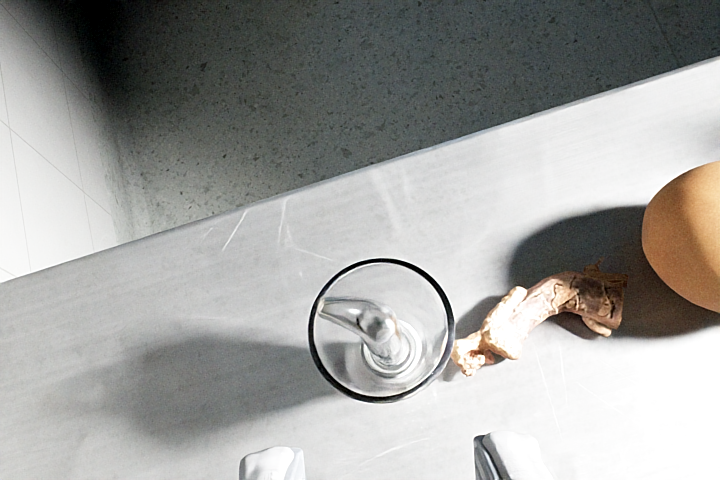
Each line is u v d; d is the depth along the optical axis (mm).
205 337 370
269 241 381
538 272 361
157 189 1406
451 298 362
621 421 337
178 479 351
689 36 1380
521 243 366
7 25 1105
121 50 1505
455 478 338
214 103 1447
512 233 368
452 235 371
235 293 375
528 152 380
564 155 377
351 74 1433
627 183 369
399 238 374
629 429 336
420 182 381
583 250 362
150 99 1465
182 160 1418
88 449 360
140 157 1430
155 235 389
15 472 360
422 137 1379
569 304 342
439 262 368
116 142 1422
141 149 1435
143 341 372
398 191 381
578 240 364
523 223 369
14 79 1071
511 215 371
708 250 303
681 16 1393
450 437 343
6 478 360
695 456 330
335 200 383
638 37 1390
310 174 1381
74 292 384
